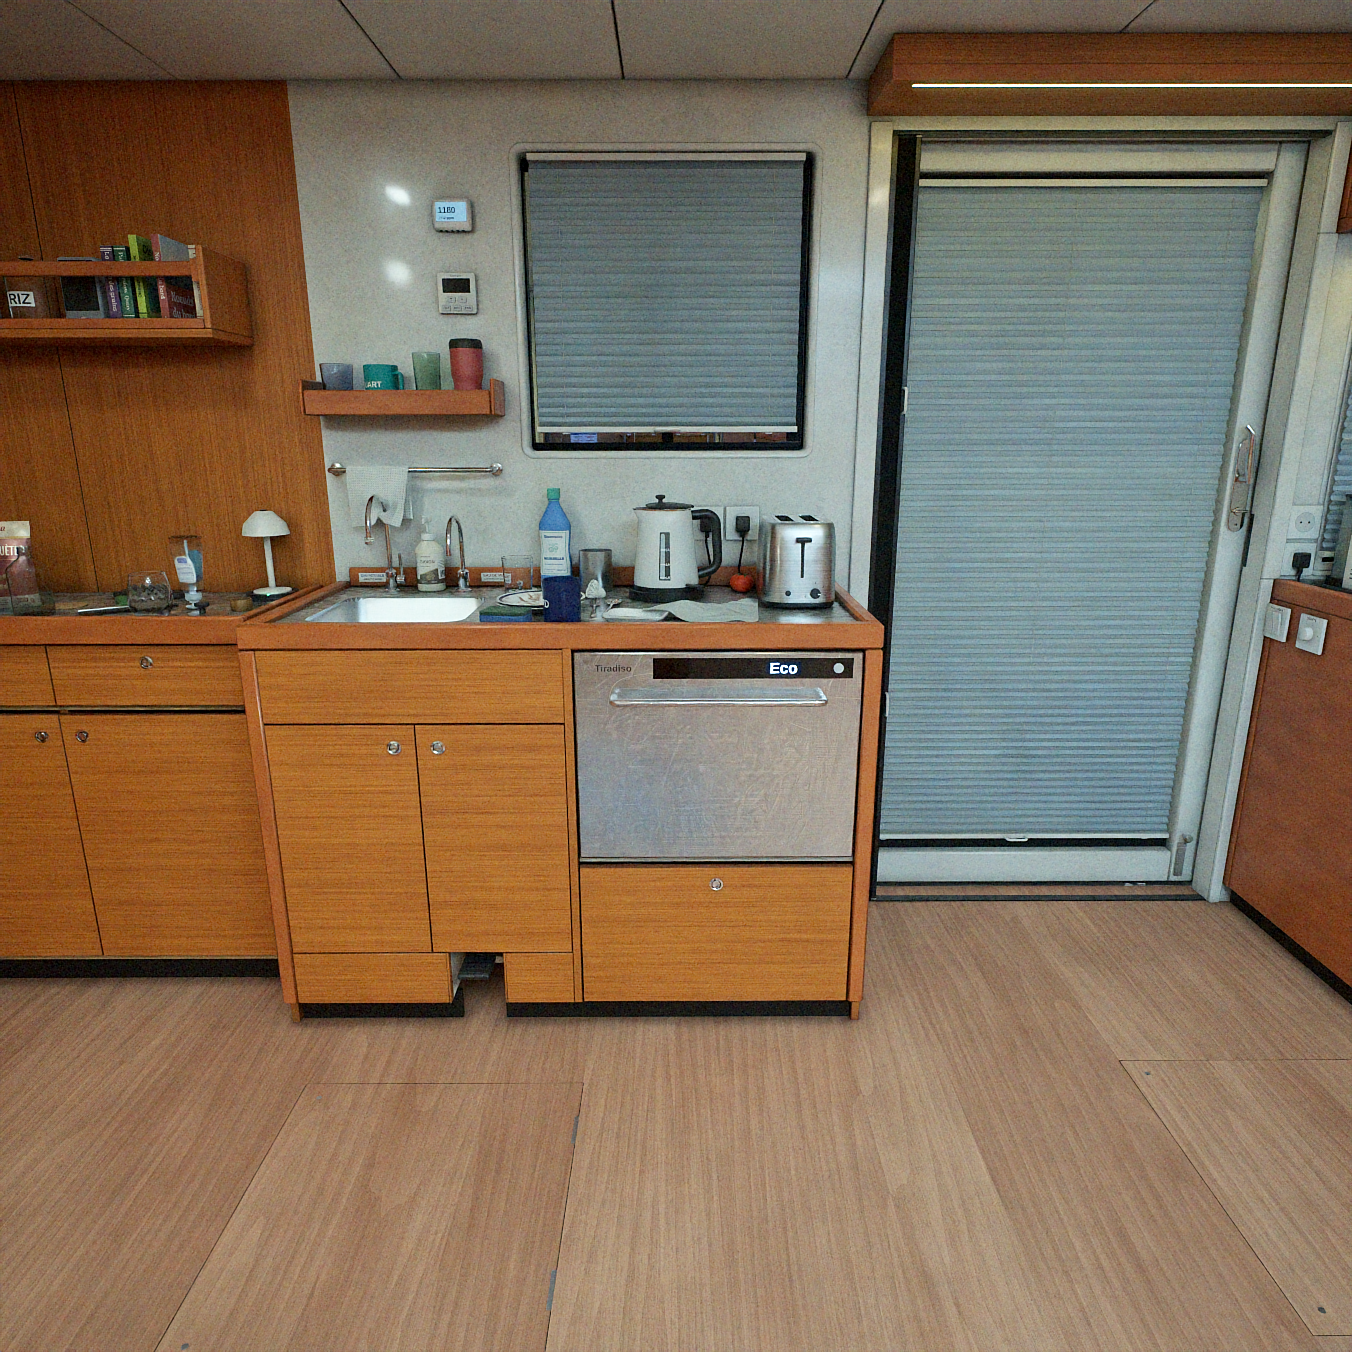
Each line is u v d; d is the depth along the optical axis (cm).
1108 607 251.4
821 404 225.1
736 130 209.3
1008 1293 142.0
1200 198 225.1
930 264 228.4
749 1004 208.6
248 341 217.6
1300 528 232.5
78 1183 163.1
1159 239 227.3
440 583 227.3
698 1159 168.3
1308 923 224.1
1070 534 246.8
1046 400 237.8
